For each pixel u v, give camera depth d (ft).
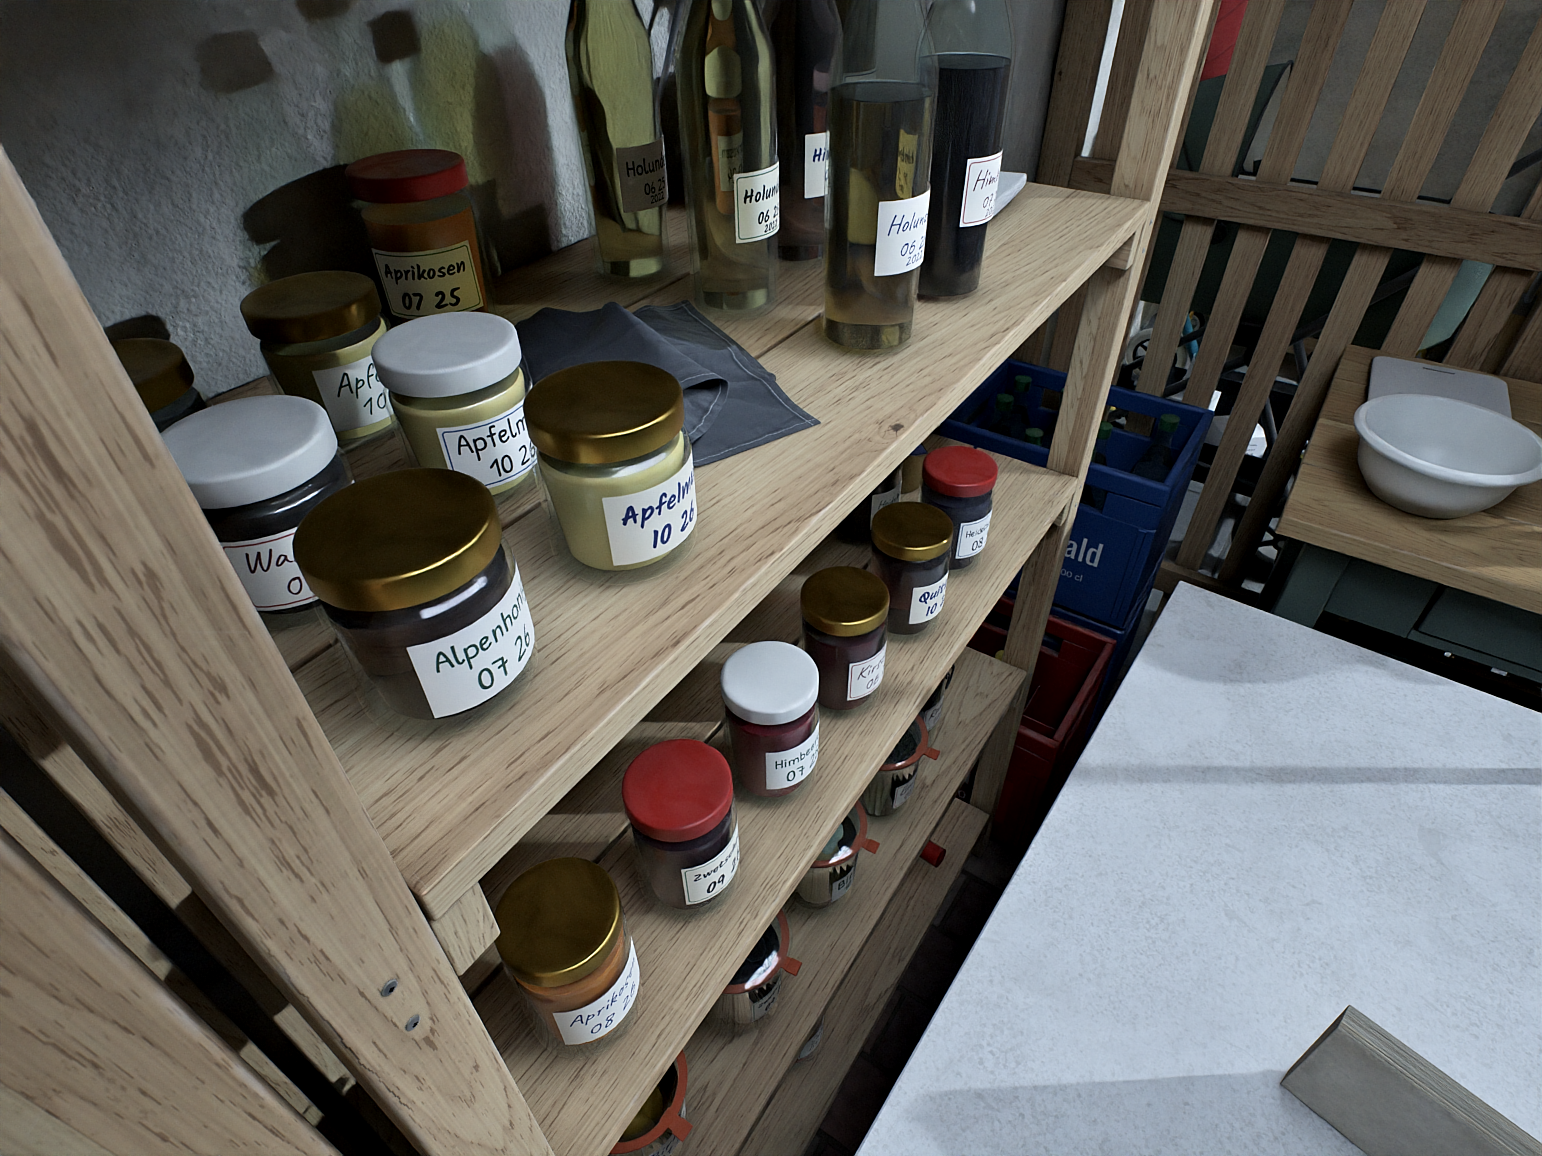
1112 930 2.379
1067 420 3.284
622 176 2.066
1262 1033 2.168
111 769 0.610
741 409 1.727
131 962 0.683
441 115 2.053
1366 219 4.242
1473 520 3.349
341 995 0.891
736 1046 2.848
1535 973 2.271
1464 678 5.190
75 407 0.512
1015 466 3.455
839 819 2.251
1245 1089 2.072
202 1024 0.816
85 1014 0.658
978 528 2.815
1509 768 2.768
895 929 4.368
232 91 1.666
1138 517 4.638
